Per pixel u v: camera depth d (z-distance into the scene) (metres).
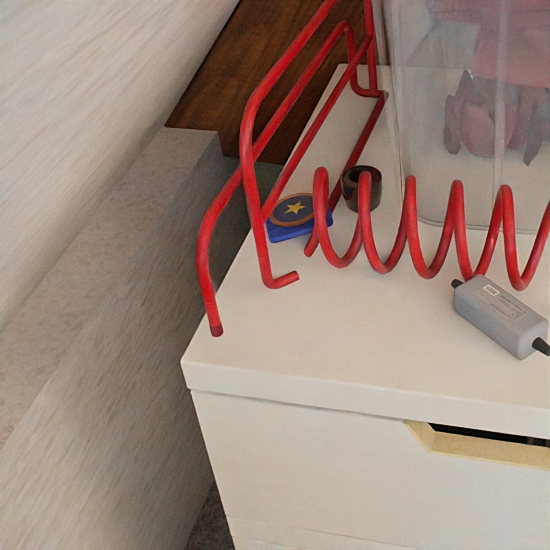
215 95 1.097
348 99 0.947
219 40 1.044
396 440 0.644
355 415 0.638
